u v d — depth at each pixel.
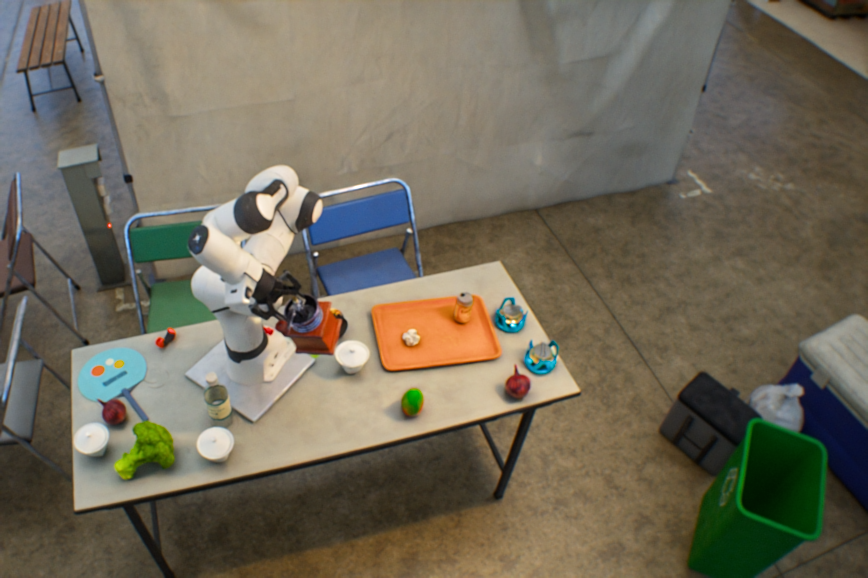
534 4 2.682
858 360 2.270
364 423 1.913
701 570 2.146
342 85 2.819
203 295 1.801
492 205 3.509
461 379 2.001
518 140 3.232
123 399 2.011
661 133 3.425
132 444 1.898
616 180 3.608
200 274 1.807
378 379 2.019
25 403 2.326
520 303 2.201
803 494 1.941
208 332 2.184
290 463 1.834
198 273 1.811
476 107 3.041
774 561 1.901
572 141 3.308
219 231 1.536
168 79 2.570
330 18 2.574
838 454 2.302
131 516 1.906
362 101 2.893
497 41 2.798
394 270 2.703
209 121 2.770
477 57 2.845
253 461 1.844
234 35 2.530
